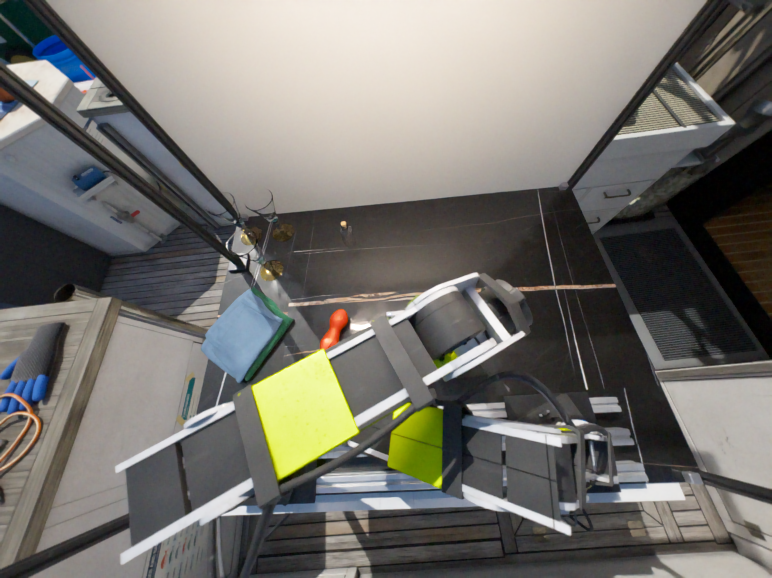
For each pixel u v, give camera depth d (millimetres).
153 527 167
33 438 566
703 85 1325
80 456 611
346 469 574
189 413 927
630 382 597
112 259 1793
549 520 183
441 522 1095
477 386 259
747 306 1335
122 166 471
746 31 966
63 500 574
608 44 492
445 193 834
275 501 165
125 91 515
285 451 177
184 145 634
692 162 1159
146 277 1711
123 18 425
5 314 706
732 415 959
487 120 616
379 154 686
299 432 181
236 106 557
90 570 608
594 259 724
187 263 1730
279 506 559
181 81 510
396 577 1012
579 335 647
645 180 1153
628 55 511
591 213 1342
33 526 517
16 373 610
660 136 917
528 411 558
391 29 454
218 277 1667
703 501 1057
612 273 1468
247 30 445
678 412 1148
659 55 514
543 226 779
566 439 241
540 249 749
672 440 548
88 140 421
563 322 662
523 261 739
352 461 579
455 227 803
